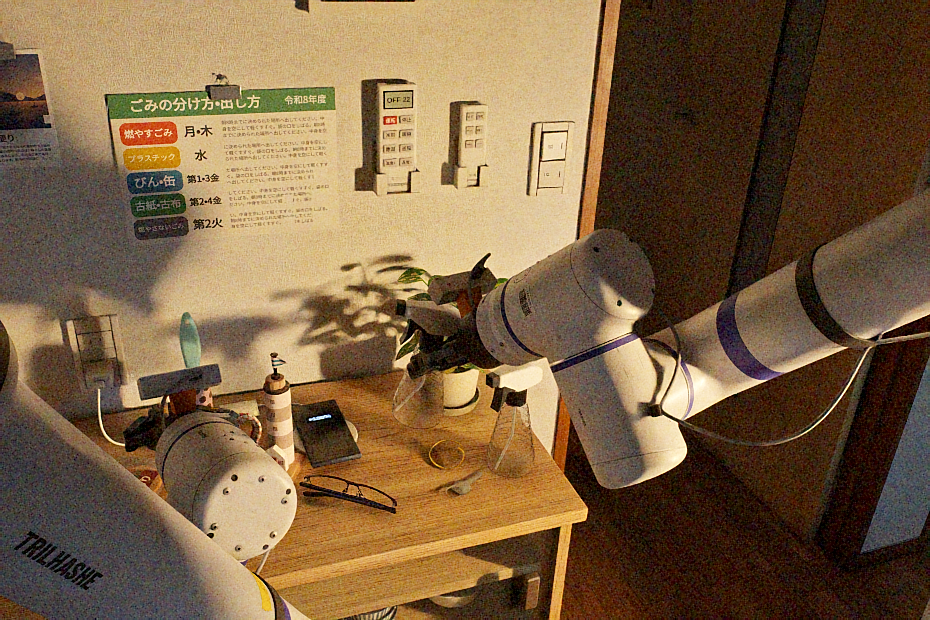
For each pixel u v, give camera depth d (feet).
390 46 3.884
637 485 8.362
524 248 4.652
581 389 2.695
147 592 1.686
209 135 3.770
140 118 3.636
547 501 3.723
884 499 7.083
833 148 6.706
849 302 2.377
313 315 4.383
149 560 1.672
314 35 3.743
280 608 2.189
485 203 4.437
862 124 6.402
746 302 2.705
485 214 4.467
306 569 3.288
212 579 1.880
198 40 3.585
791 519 7.780
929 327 6.222
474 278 3.257
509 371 3.638
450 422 4.244
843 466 7.250
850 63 6.429
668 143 9.528
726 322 2.763
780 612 6.929
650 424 2.651
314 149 3.968
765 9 7.205
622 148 10.519
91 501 1.517
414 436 4.121
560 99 4.313
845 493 7.214
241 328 4.273
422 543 3.448
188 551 1.804
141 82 3.581
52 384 4.056
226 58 3.658
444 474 3.863
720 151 8.031
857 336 2.459
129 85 3.570
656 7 9.424
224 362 4.327
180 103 3.666
